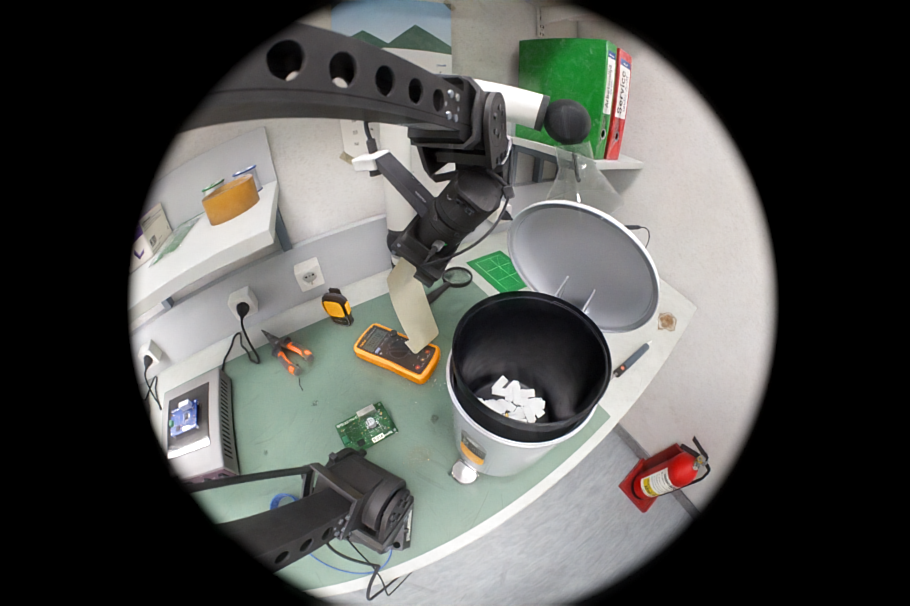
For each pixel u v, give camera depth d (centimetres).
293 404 45.3
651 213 70.6
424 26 38.8
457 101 15.1
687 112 41.6
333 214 61.2
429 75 11.3
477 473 36.1
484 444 24.9
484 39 47.3
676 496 80.7
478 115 16.8
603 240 21.7
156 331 40.5
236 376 48.7
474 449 28.3
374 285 72.4
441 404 46.9
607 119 45.8
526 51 48.2
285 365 49.3
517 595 62.7
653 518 77.5
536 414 36.2
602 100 41.5
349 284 73.0
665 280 74.7
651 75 43.8
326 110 8.1
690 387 73.6
